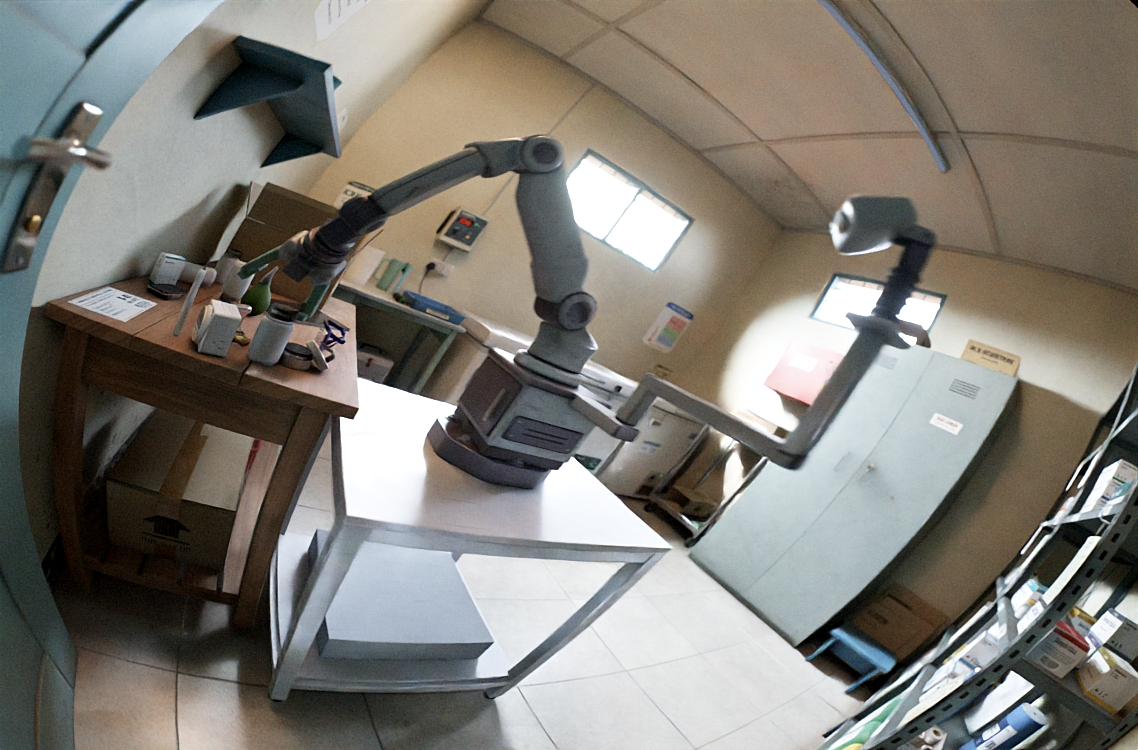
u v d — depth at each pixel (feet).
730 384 10.310
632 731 2.664
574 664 3.501
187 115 1.314
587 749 2.311
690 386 11.282
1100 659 0.683
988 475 5.023
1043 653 0.966
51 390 1.352
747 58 4.649
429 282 7.971
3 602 0.512
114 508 1.758
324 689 1.837
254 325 2.273
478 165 1.578
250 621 2.244
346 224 1.541
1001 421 4.642
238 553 2.541
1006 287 5.628
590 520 2.315
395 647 2.240
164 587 1.892
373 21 2.278
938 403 5.151
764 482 6.979
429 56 5.706
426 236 7.547
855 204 1.058
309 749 1.455
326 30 1.787
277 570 2.636
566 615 4.359
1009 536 4.265
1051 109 2.050
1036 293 5.076
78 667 0.969
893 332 1.061
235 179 2.678
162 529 1.967
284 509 2.047
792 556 5.918
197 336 1.517
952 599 4.477
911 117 3.888
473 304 8.522
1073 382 4.202
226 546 2.229
